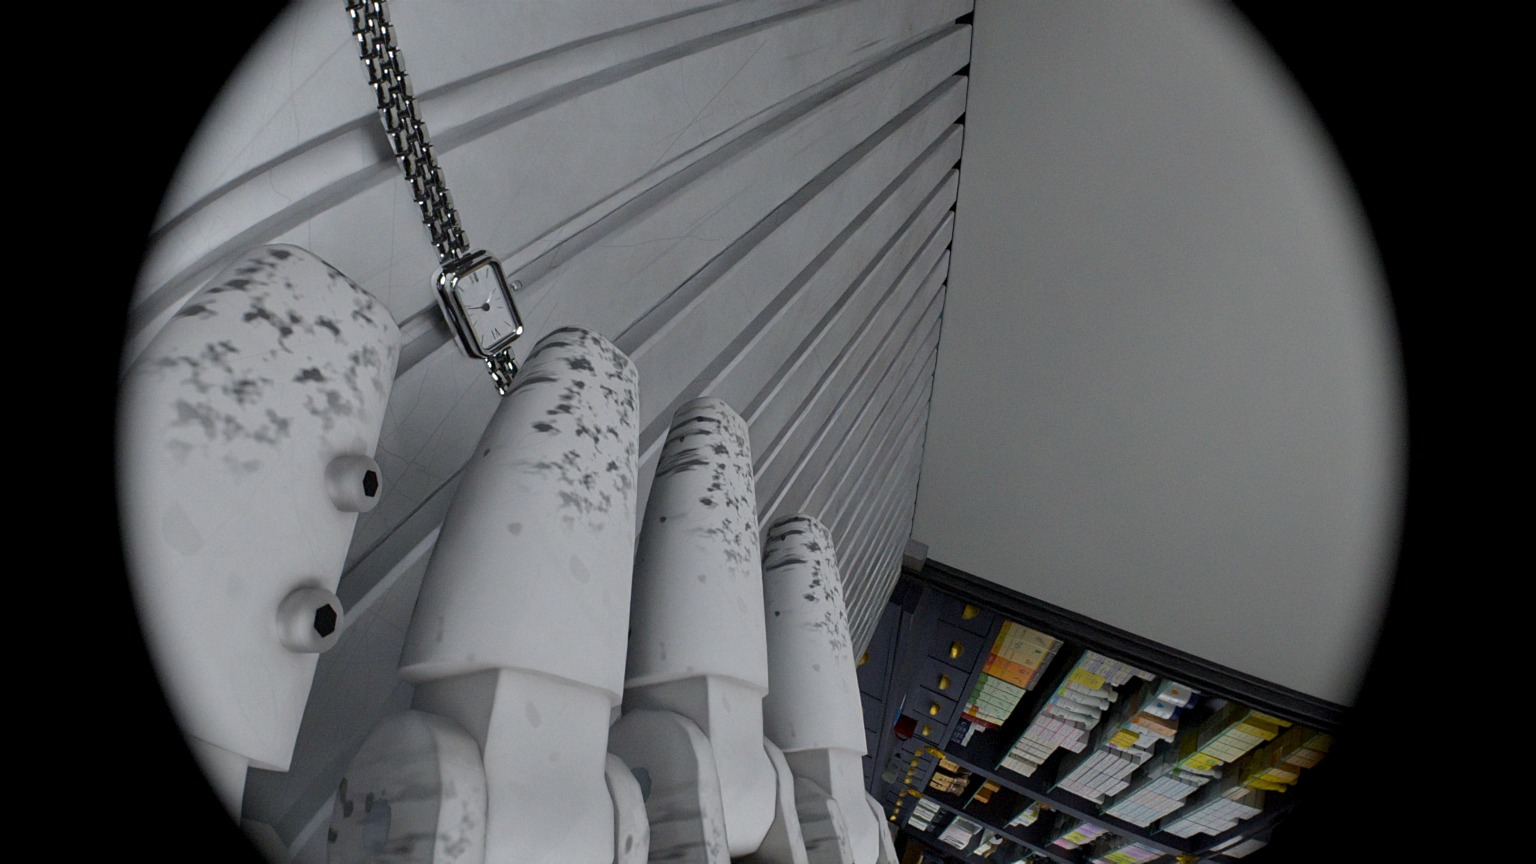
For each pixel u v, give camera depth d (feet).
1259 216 1.098
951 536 2.363
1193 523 1.701
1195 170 1.118
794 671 0.201
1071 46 1.092
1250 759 5.446
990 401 1.821
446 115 0.346
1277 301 1.184
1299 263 1.104
